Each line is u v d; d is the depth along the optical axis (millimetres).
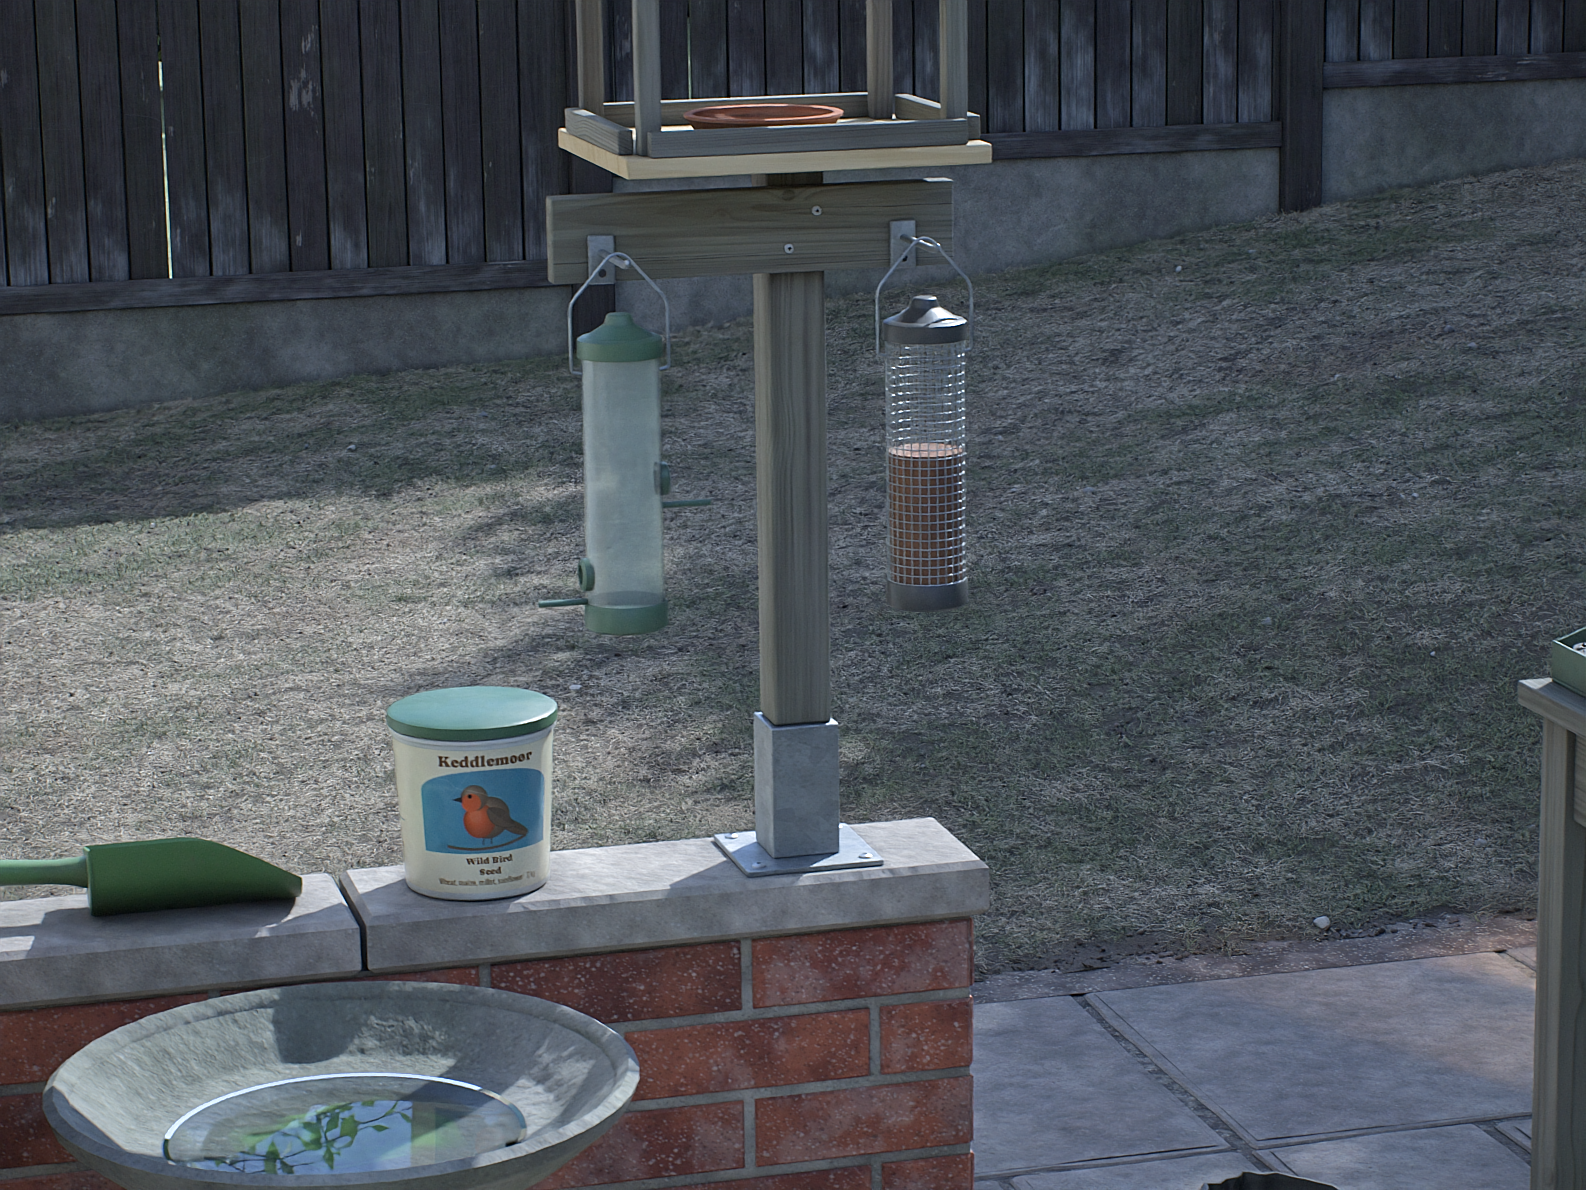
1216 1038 5070
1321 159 10275
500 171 9757
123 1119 2920
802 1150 3363
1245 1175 3439
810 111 3229
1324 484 7407
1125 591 6878
